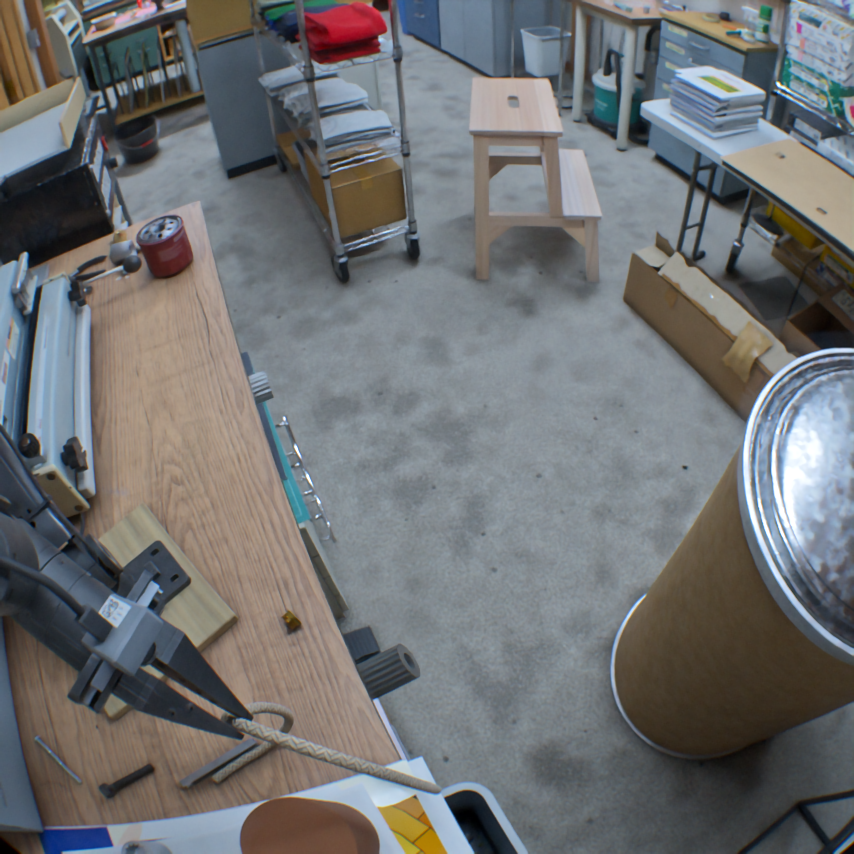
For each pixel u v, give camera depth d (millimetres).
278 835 327
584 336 2167
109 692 245
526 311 2280
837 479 669
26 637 549
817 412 755
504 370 2073
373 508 1713
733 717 783
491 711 1253
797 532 625
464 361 2114
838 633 519
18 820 321
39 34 2258
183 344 925
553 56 3602
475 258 2534
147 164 3540
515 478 1759
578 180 2339
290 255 2635
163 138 3834
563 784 1086
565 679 1298
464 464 1808
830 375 807
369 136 2155
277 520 691
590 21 3611
